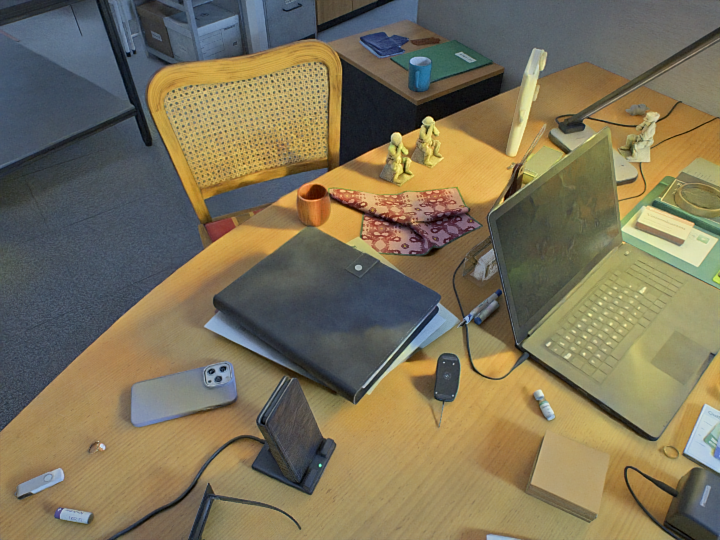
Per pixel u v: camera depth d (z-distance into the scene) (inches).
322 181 50.30
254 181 64.28
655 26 60.40
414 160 52.44
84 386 34.82
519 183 41.56
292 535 28.43
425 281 41.30
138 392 34.04
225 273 41.93
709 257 42.97
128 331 37.96
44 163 103.08
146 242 87.39
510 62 79.12
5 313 76.94
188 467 31.03
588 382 34.25
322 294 36.72
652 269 41.23
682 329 37.22
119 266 83.55
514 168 40.63
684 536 28.10
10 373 69.85
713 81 57.93
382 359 33.00
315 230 41.49
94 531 28.58
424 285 41.01
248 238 44.77
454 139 55.33
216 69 55.73
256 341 36.06
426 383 34.94
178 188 97.50
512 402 33.96
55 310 77.32
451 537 28.35
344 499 29.74
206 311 39.23
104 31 147.00
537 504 29.53
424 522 28.88
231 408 33.69
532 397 34.21
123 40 132.60
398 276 38.02
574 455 30.08
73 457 31.46
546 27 71.76
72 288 80.32
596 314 38.11
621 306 38.68
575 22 68.06
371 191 49.22
